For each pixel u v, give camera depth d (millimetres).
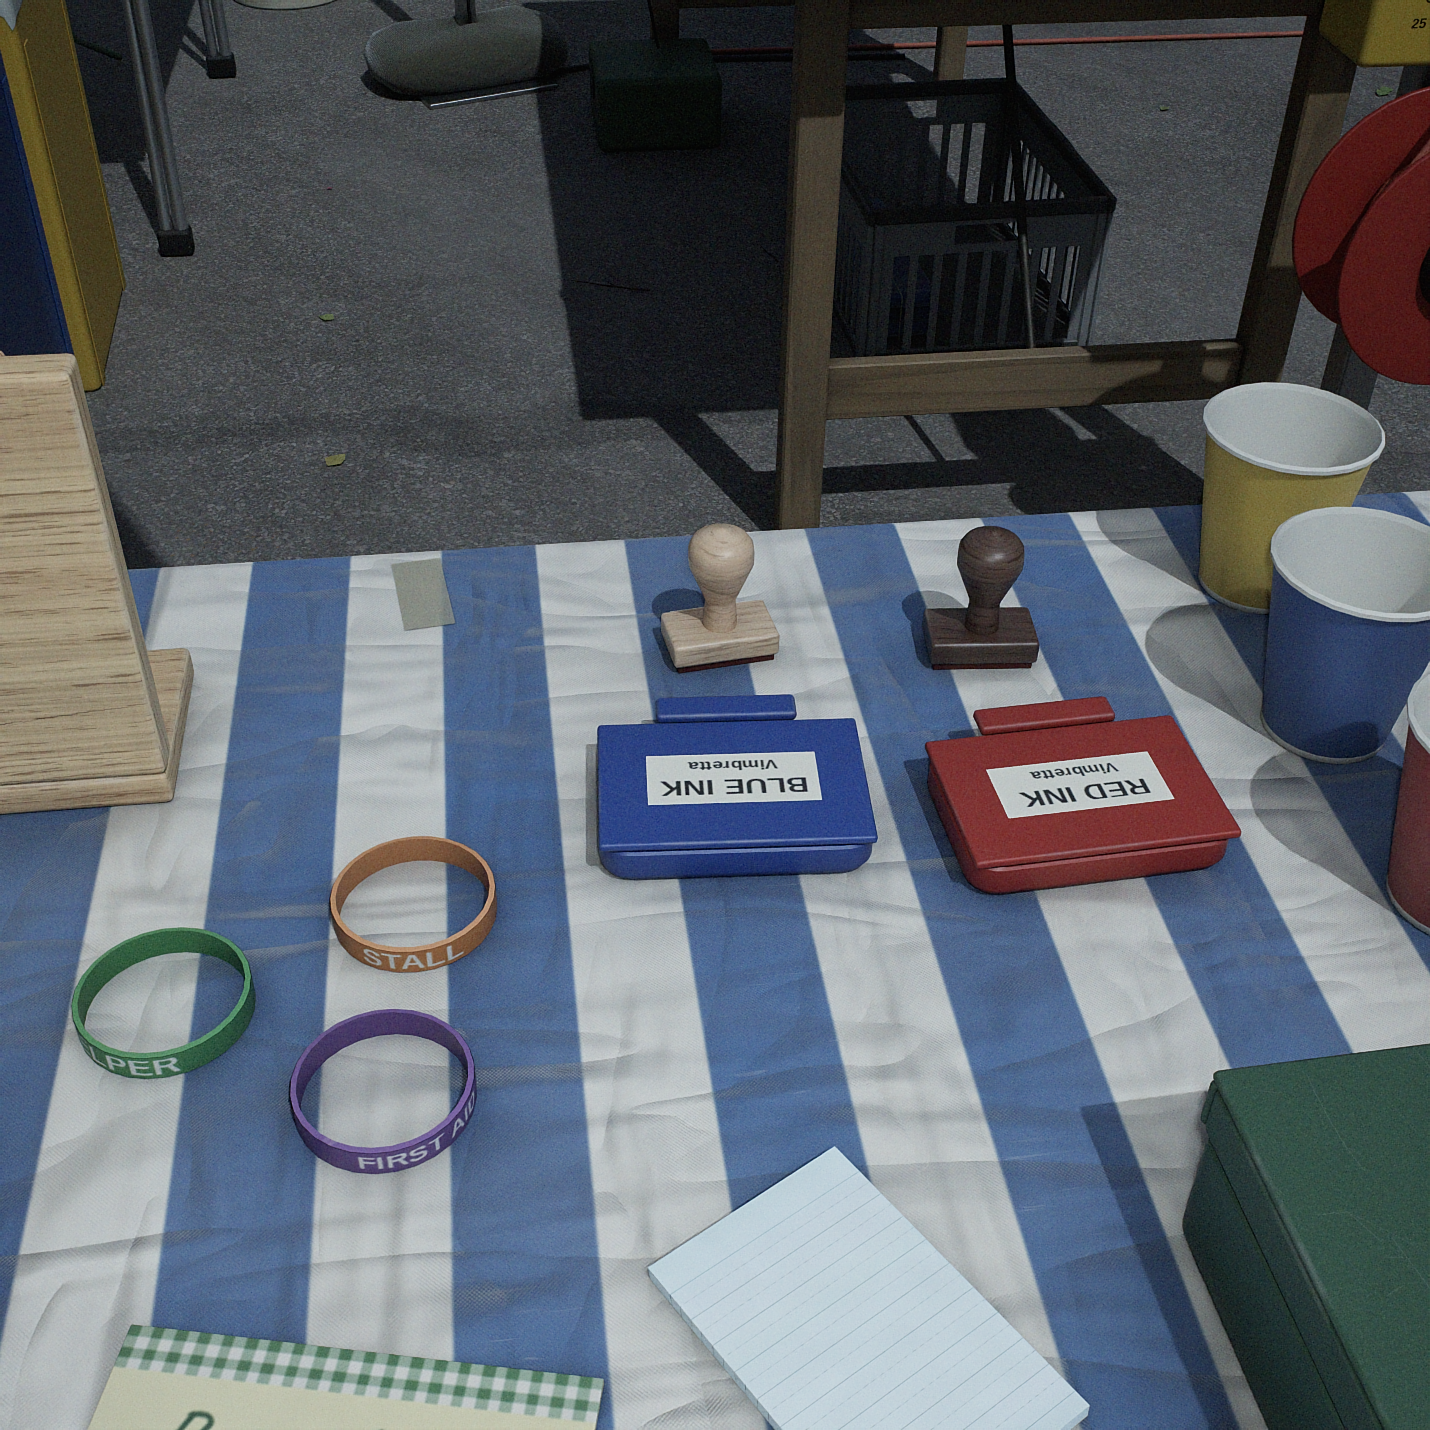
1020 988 655
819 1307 542
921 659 812
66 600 659
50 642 670
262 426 2353
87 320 2370
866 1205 571
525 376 2470
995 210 2370
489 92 3314
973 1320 540
